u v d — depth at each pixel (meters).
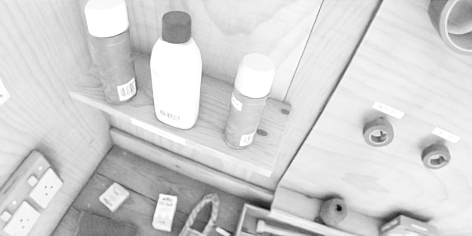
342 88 0.465
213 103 0.523
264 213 0.810
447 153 0.433
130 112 0.478
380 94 0.444
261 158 0.460
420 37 0.347
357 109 0.485
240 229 0.751
